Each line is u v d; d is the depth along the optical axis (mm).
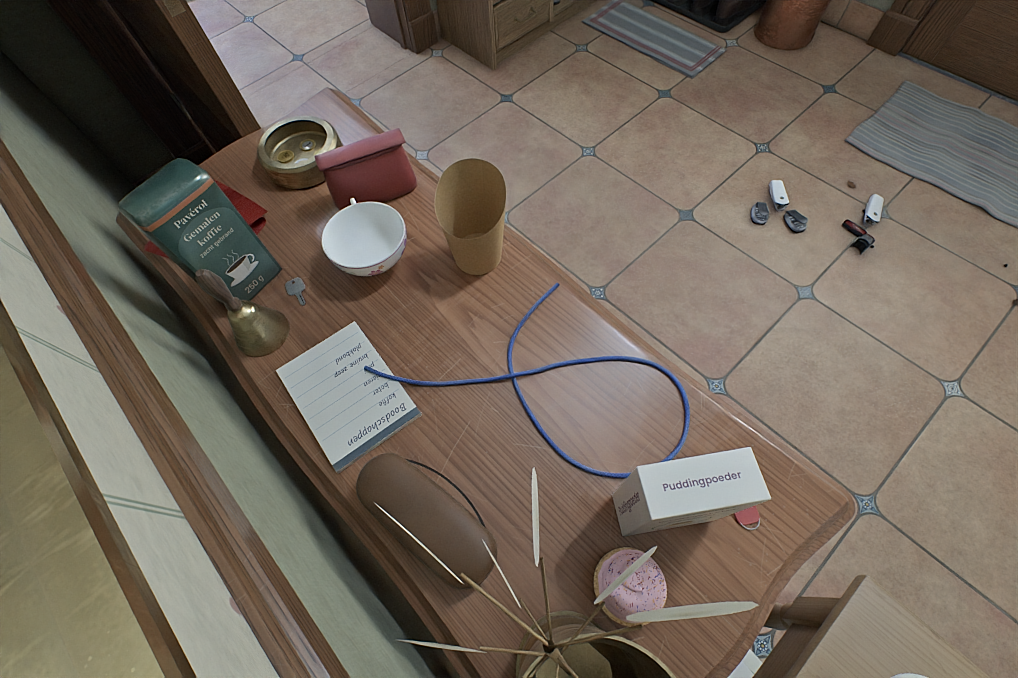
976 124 1749
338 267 570
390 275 612
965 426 1276
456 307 586
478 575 422
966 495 1200
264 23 2302
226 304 516
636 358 537
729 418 506
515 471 493
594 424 511
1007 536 1155
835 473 1241
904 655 439
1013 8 1648
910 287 1471
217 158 727
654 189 1703
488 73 2042
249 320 535
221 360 721
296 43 2215
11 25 1265
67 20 1315
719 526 459
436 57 2111
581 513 472
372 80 2064
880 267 1509
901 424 1288
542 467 494
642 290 1519
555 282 594
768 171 1711
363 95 2022
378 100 2002
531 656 285
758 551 448
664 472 362
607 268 1564
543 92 1968
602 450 498
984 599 1100
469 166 539
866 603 459
